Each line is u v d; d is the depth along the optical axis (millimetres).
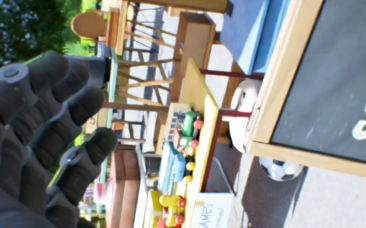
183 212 2218
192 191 2084
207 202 2064
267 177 2635
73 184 207
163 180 2458
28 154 191
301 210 2236
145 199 2885
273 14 1716
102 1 8589
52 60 171
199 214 2089
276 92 863
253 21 1763
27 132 180
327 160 942
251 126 928
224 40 2092
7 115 157
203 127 1980
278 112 887
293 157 944
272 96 868
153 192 2624
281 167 2133
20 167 168
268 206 2598
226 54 3497
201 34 2791
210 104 1902
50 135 200
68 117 208
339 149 932
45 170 197
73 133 212
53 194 202
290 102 878
